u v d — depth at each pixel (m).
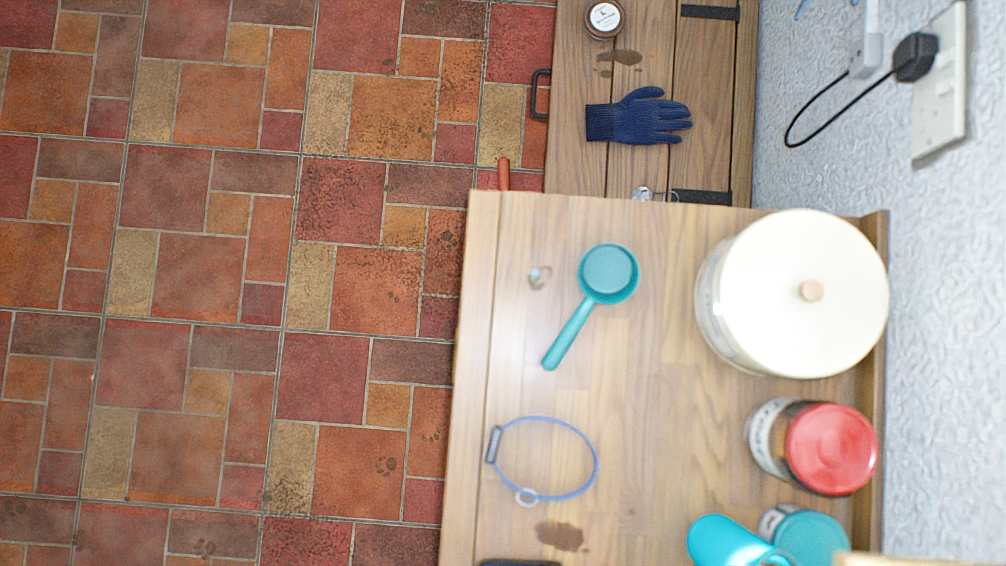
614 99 1.409
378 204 1.854
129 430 1.794
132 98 1.885
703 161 1.396
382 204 1.854
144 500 1.776
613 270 0.919
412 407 1.801
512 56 1.896
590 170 1.394
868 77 0.978
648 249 0.933
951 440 0.740
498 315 0.924
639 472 0.903
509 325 0.922
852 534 0.892
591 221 0.937
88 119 1.877
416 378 1.808
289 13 1.908
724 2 1.430
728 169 1.395
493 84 1.889
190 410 1.799
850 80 1.031
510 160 1.867
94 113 1.879
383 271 1.836
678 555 0.893
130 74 1.890
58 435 1.792
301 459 1.787
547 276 0.929
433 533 1.768
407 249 1.843
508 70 1.892
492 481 0.902
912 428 0.811
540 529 0.895
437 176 1.862
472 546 0.894
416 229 1.847
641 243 0.934
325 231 1.847
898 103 0.894
